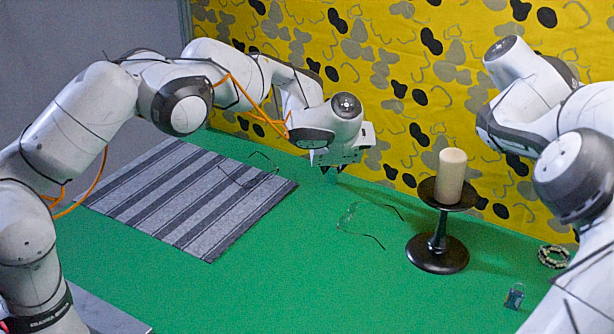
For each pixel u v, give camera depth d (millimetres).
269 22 1609
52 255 1036
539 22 1238
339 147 1413
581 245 657
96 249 1448
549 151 693
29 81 2609
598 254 614
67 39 2318
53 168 969
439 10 1340
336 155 1499
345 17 1477
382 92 1525
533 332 624
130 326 1229
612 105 749
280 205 1594
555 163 674
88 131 968
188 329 1246
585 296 599
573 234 1429
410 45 1420
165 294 1327
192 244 1458
